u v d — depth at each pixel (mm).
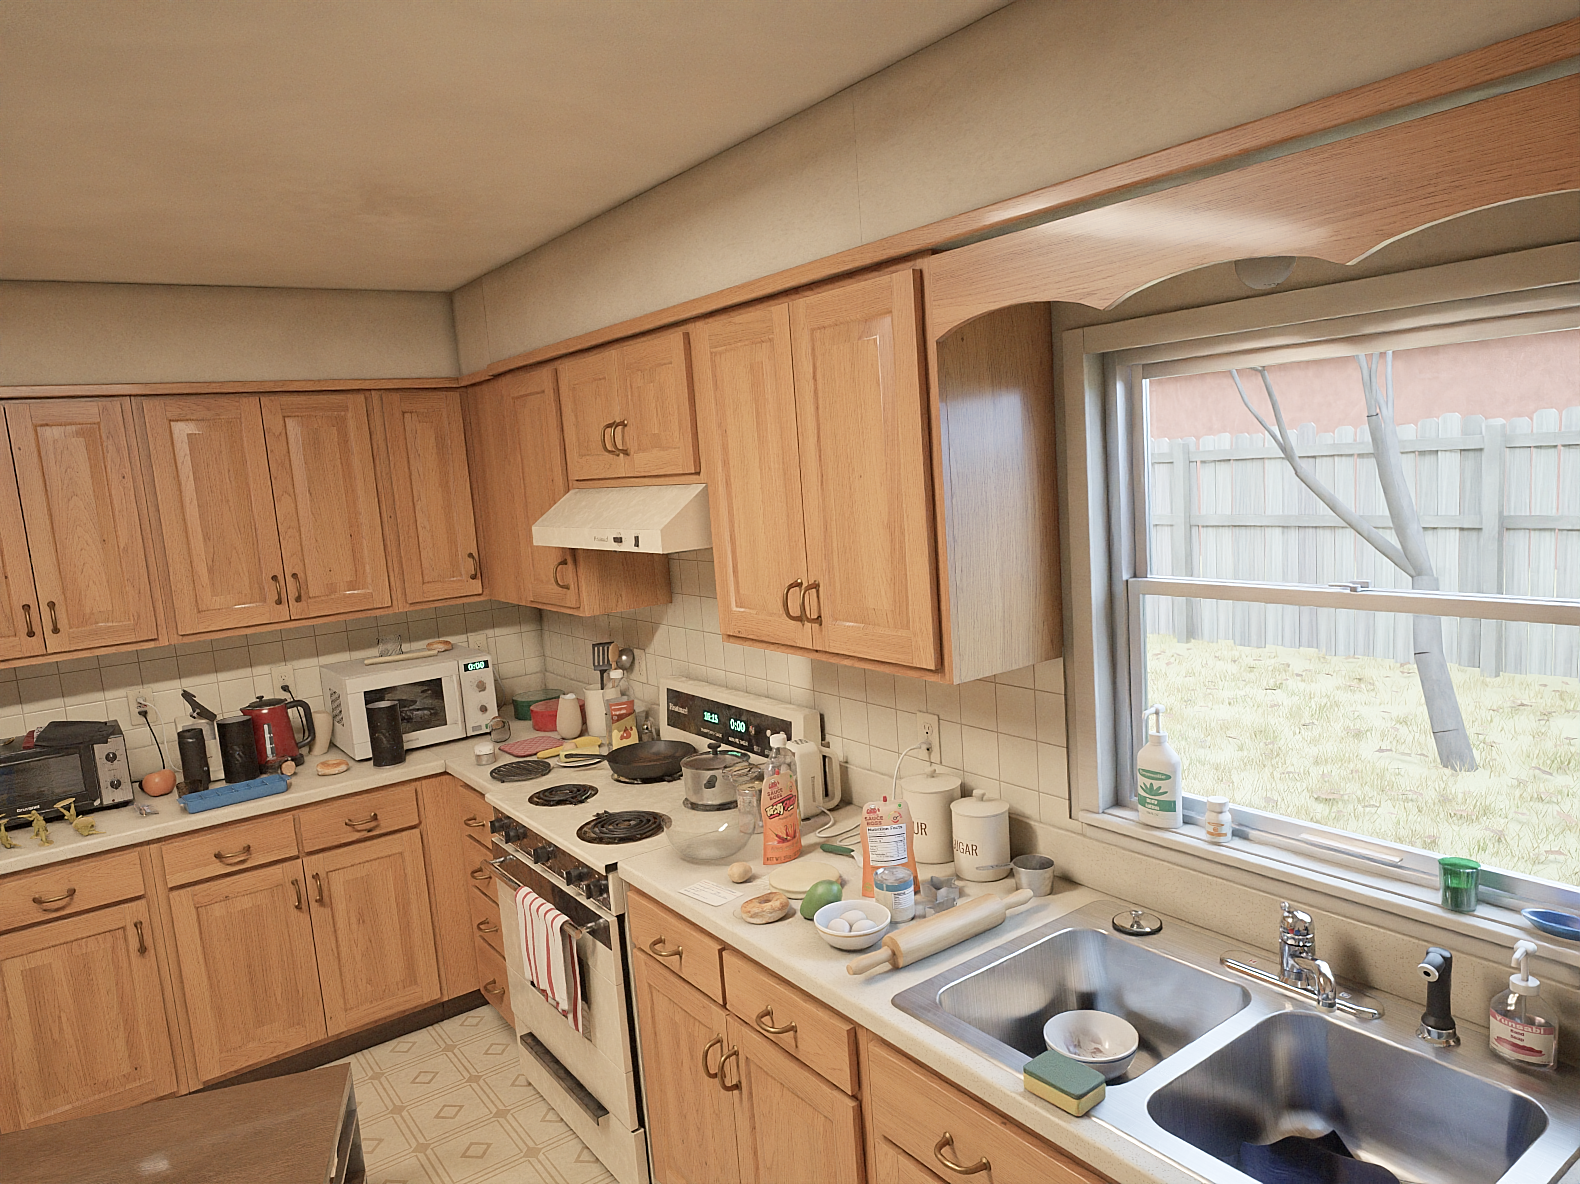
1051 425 2013
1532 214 1356
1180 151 1360
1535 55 1042
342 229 2625
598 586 3178
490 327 3367
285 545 3377
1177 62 1363
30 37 1433
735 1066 2104
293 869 3173
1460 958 1538
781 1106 1981
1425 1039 1493
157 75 1593
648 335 2622
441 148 2044
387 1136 2964
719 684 3166
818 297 2034
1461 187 1147
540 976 2652
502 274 3229
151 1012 2980
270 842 3130
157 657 3468
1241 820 1888
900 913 1995
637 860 2418
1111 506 2004
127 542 3126
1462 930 1523
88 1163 2220
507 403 3366
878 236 1860
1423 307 1520
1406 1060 1484
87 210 2288
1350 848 1717
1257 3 1270
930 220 1754
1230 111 1316
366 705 3383
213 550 3260
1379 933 1630
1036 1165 1439
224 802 3076
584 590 3152
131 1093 2966
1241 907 1819
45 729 3093
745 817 2529
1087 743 2053
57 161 1952
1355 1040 1541
